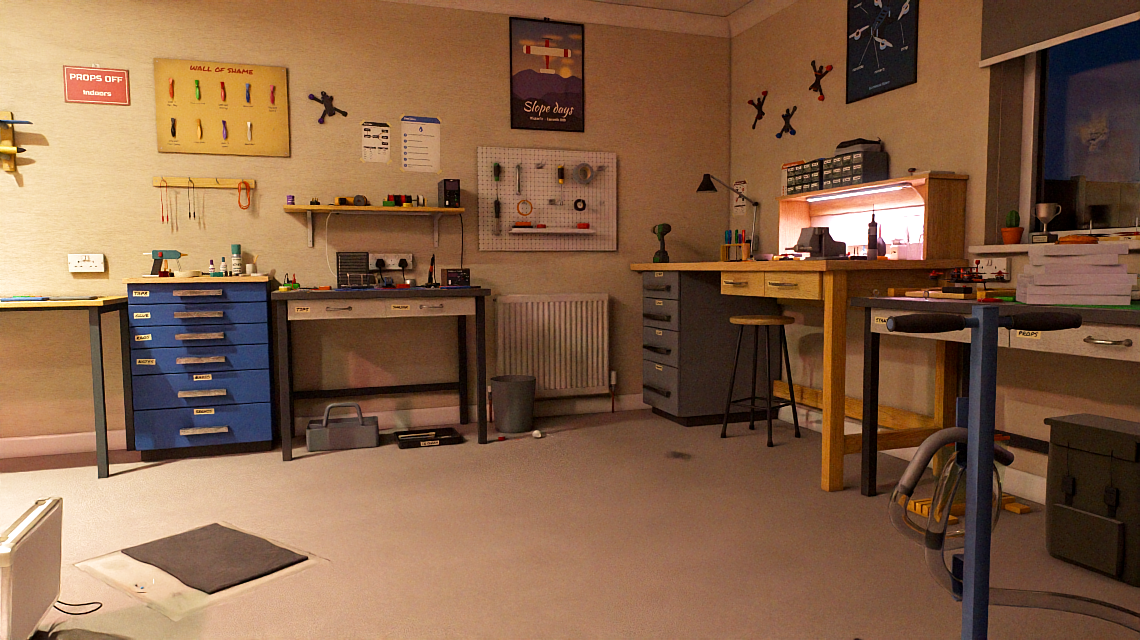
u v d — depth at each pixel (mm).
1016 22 2713
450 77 4034
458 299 3558
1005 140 2892
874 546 2291
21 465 3334
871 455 2772
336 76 3843
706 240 4619
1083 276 2043
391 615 1861
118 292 3584
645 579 2063
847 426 3660
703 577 2073
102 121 3514
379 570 2140
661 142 4473
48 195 3463
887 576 2070
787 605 1898
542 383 4224
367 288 3635
